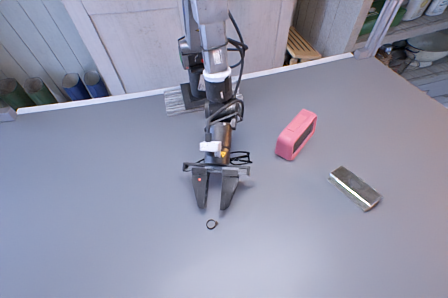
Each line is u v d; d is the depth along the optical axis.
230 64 1.400
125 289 0.454
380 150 0.633
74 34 1.458
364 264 0.467
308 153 0.634
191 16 0.530
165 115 0.752
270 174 0.596
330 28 1.375
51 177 0.618
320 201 0.546
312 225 0.512
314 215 0.526
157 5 1.102
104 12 1.078
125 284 0.459
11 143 0.695
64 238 0.519
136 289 0.453
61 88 1.658
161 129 0.713
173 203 0.555
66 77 1.531
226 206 0.507
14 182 0.614
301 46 1.434
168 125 0.723
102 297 0.449
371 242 0.491
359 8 1.164
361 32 1.316
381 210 0.531
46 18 1.385
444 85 1.726
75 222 0.540
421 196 0.551
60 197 0.581
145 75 1.320
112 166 0.631
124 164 0.634
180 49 0.627
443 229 0.508
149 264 0.476
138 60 1.255
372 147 0.640
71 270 0.481
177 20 1.168
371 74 0.841
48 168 0.636
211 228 0.510
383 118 0.706
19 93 1.482
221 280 0.453
